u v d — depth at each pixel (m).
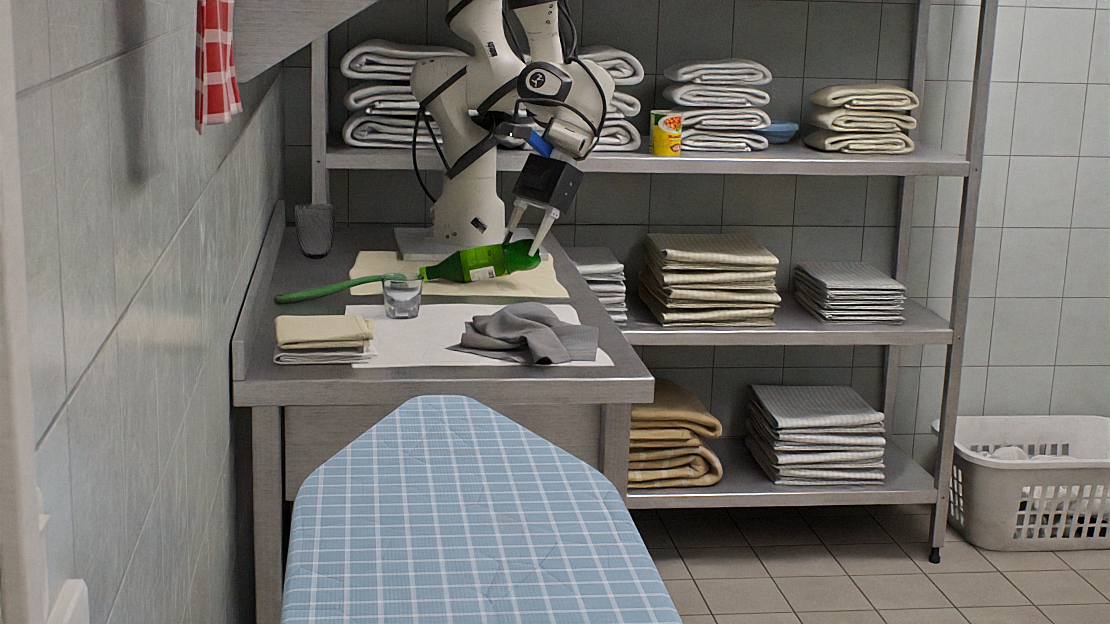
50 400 0.872
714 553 3.782
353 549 1.517
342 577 1.448
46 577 0.818
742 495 3.646
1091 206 4.065
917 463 3.913
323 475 1.729
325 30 2.111
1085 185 4.048
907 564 3.750
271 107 3.137
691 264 3.557
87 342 0.992
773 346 4.043
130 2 1.181
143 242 1.253
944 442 3.679
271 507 2.169
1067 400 4.197
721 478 3.751
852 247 4.004
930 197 3.999
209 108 1.166
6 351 0.661
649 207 3.905
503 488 1.705
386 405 2.203
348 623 1.348
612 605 1.403
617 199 3.888
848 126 3.583
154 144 1.321
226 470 2.048
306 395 2.115
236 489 2.218
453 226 3.052
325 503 1.641
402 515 1.613
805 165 3.465
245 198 2.402
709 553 3.781
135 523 1.206
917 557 3.797
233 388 2.100
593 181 3.868
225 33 1.225
